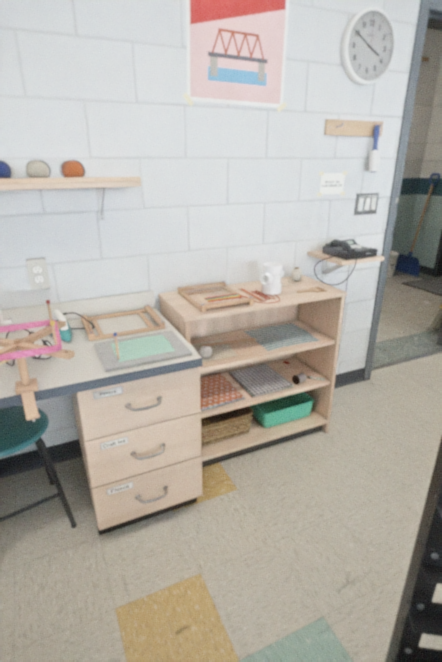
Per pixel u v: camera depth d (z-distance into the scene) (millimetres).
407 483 1856
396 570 1460
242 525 1645
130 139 1630
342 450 2072
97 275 1764
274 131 1868
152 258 1839
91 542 1574
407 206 5270
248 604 1350
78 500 1771
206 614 1321
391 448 2084
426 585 748
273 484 1854
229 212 1916
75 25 1432
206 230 1900
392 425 2267
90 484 1493
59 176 1572
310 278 2124
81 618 1311
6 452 1378
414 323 3705
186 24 1570
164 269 1881
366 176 2168
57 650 1225
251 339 2003
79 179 1405
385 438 2160
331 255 2056
